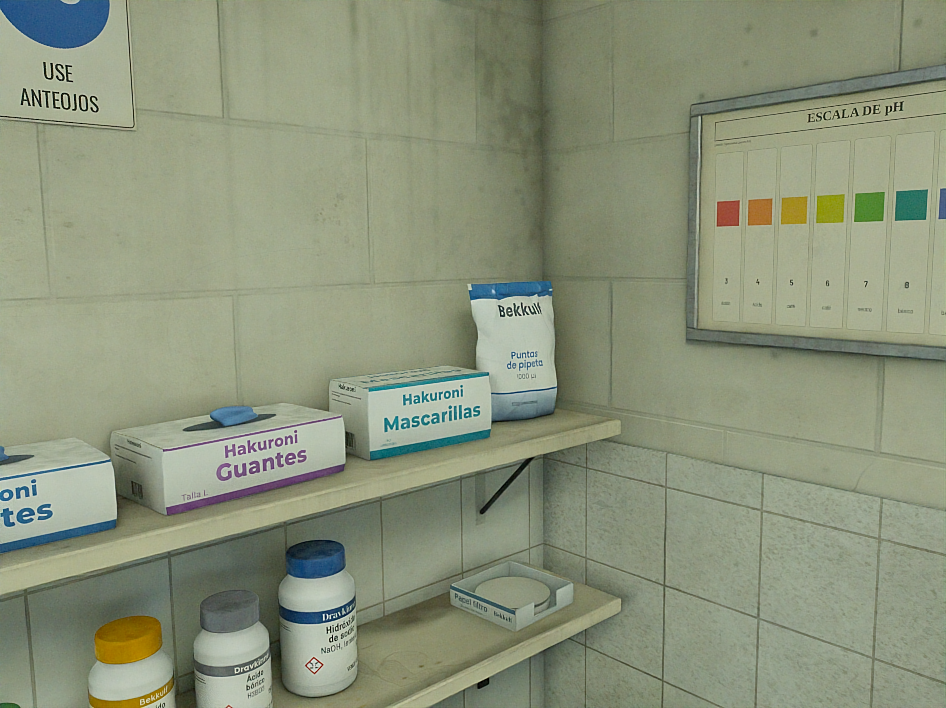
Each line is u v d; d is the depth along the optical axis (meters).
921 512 0.928
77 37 0.833
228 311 0.971
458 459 0.971
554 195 1.300
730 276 1.072
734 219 1.060
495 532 1.303
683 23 1.101
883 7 0.914
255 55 0.967
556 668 1.388
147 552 0.724
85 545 0.697
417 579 1.200
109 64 0.856
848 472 0.992
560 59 1.265
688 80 1.103
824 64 0.968
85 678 0.889
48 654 0.861
